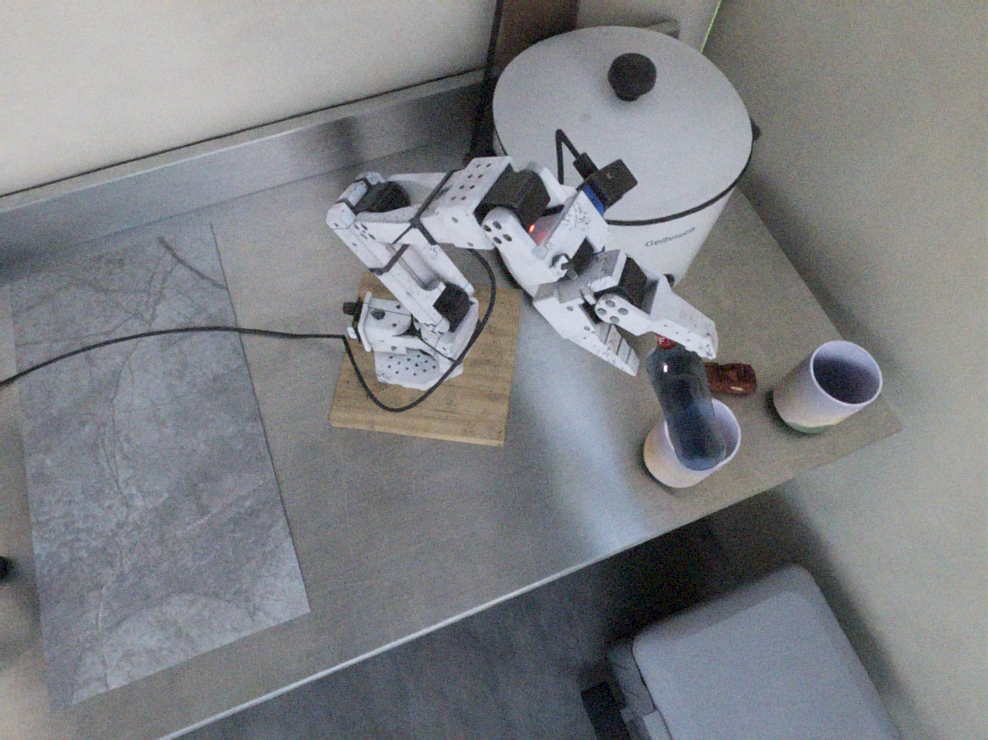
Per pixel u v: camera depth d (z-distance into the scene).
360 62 0.691
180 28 0.585
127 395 0.651
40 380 0.655
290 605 0.572
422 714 1.239
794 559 1.101
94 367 0.663
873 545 0.883
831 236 0.765
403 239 0.430
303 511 0.610
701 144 0.546
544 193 0.369
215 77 0.641
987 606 0.722
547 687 1.265
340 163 0.777
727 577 1.363
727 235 0.760
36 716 0.531
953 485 0.713
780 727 0.842
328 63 0.677
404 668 1.272
